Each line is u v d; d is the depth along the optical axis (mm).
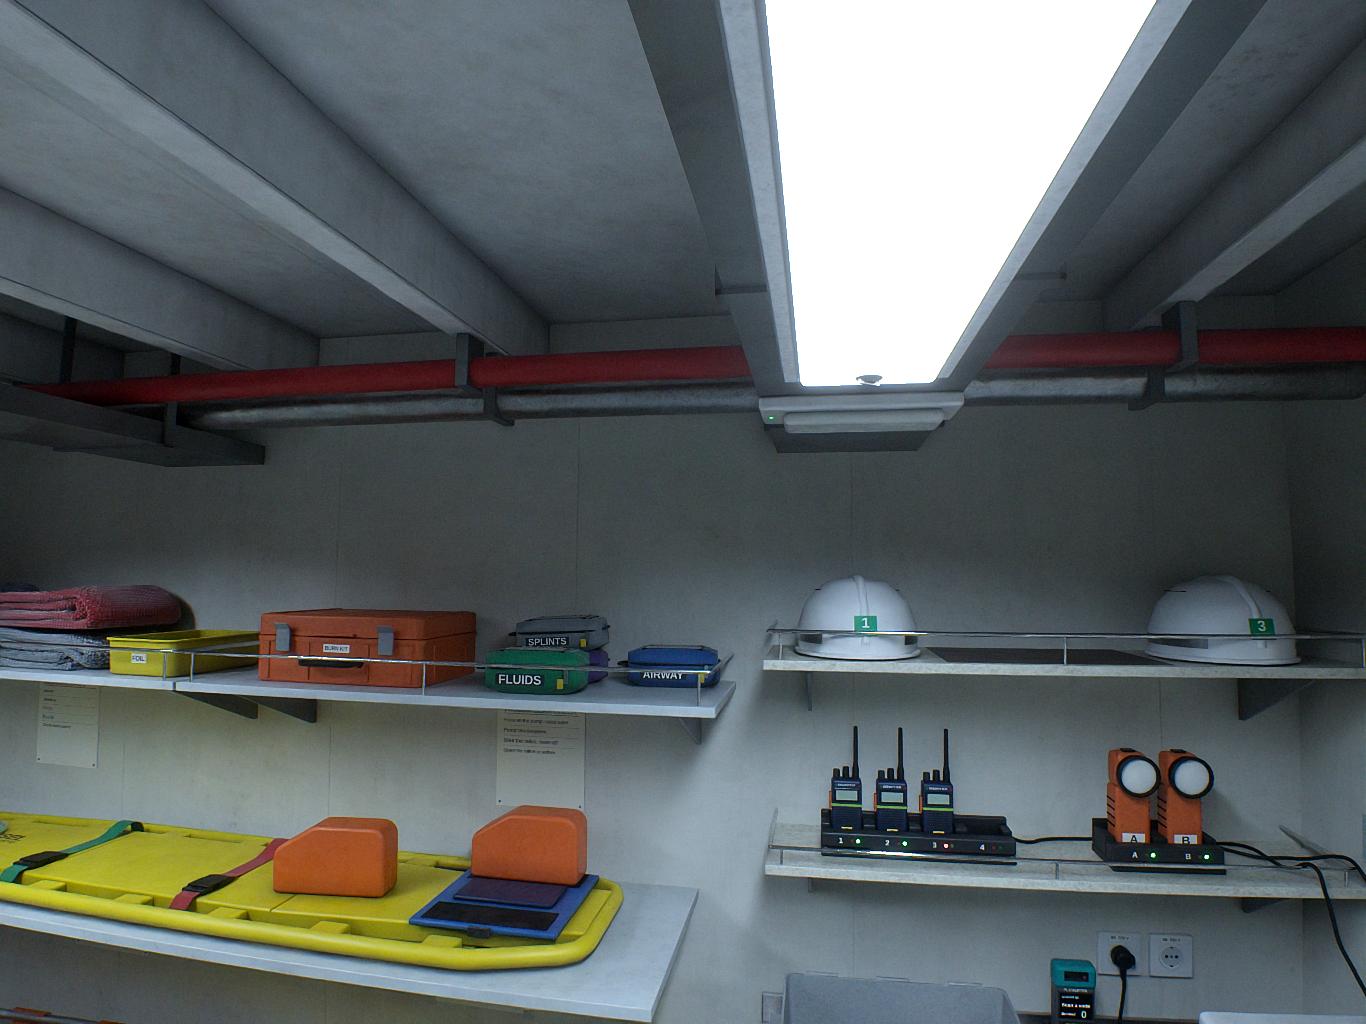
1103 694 1487
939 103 371
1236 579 1263
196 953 1265
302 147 891
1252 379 1251
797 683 1592
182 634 1741
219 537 1862
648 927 1402
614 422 1711
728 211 547
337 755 1756
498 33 793
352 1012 1695
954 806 1517
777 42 331
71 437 1475
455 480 1765
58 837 1642
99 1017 1809
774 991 1543
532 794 1664
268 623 1514
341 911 1341
